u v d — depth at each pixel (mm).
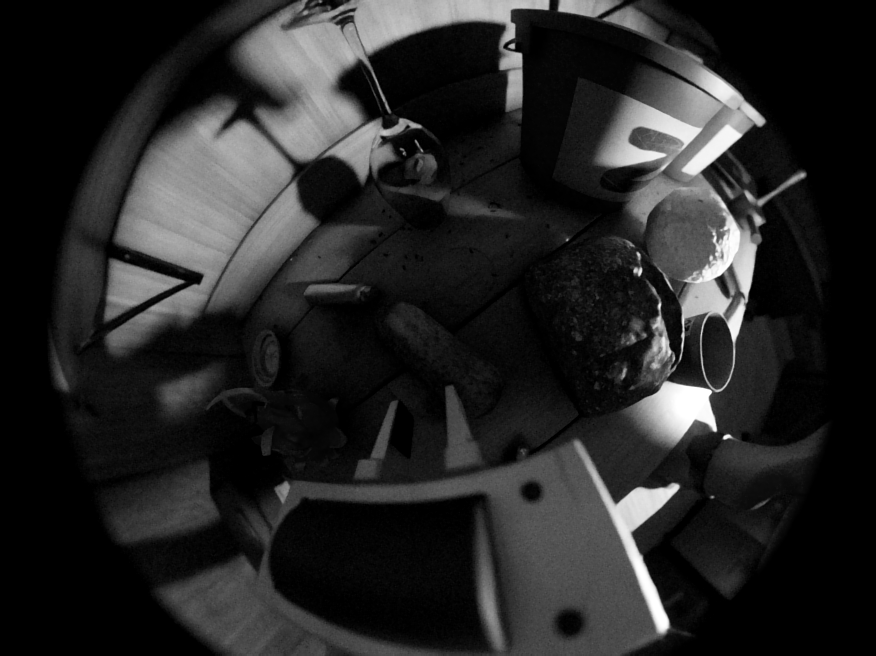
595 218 185
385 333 160
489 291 198
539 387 175
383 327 160
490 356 189
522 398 177
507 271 197
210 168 86
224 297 215
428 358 148
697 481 105
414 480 183
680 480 140
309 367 229
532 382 178
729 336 82
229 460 612
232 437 590
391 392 203
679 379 124
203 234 133
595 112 73
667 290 88
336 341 225
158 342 136
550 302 136
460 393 138
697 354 96
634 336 93
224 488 315
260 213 187
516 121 232
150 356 126
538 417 171
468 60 132
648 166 90
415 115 190
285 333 248
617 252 105
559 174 161
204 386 295
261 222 187
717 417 587
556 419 167
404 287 216
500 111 234
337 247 249
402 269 220
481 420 181
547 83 76
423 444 188
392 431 95
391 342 159
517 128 229
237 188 133
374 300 207
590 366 115
